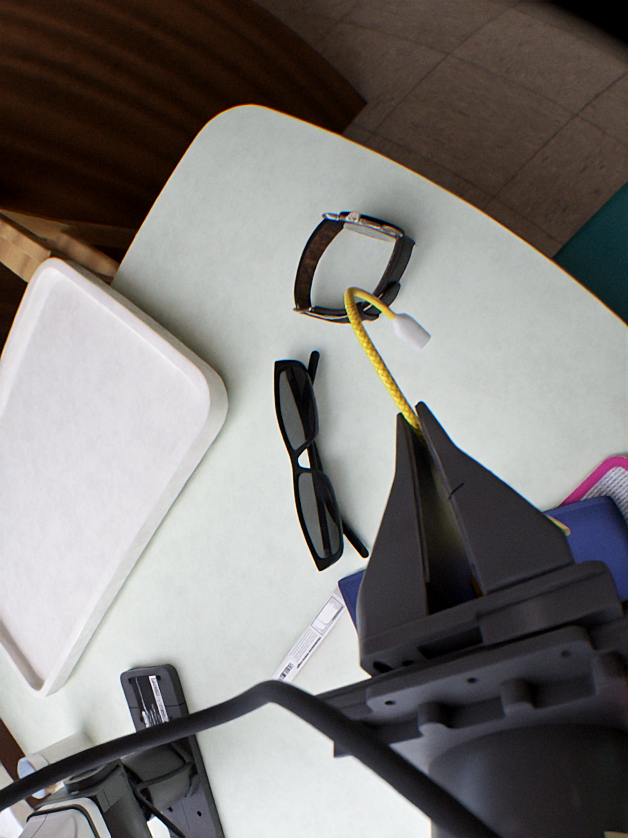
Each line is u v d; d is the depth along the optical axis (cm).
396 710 11.7
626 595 20.4
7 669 66.3
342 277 24.1
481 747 11.1
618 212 23.3
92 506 42.4
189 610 42.2
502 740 10.7
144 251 30.8
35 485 46.2
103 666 52.5
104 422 37.9
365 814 38.3
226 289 28.8
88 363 36.5
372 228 19.2
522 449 22.6
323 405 28.6
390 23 36.7
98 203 60.5
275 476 32.7
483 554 10.2
